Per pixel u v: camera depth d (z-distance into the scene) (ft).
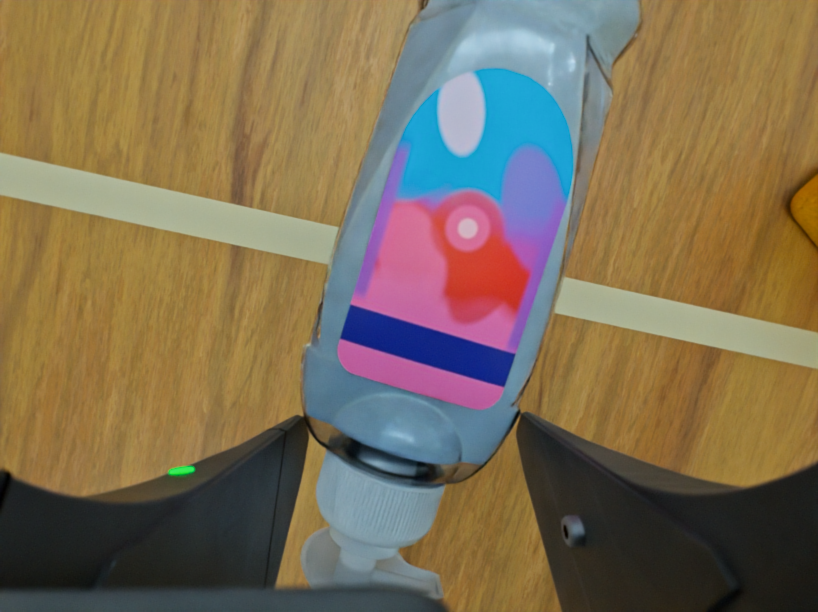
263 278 1.093
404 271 0.423
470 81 0.403
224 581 0.292
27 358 1.089
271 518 0.377
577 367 1.164
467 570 1.225
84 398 1.109
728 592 0.181
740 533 0.178
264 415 1.138
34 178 1.035
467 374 0.438
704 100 1.090
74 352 1.093
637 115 1.087
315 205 1.076
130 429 1.125
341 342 0.434
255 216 1.072
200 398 1.124
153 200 1.055
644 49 1.067
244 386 1.126
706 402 1.196
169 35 1.010
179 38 1.012
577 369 1.165
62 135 1.027
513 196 0.416
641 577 0.247
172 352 1.105
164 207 1.058
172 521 0.231
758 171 1.120
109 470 1.137
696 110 1.093
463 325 0.430
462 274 0.424
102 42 1.005
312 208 1.077
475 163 0.411
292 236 1.082
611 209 1.114
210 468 0.300
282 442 0.401
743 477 1.231
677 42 1.069
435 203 0.415
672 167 1.108
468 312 0.429
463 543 1.214
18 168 1.030
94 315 1.084
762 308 1.169
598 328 1.153
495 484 1.196
